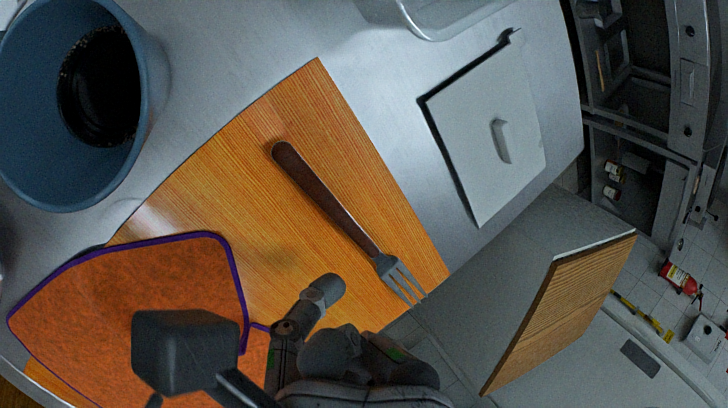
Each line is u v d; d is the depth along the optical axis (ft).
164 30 0.450
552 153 1.053
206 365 0.202
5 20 0.225
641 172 5.703
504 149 0.854
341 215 0.724
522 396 4.804
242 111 0.588
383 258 0.857
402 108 0.732
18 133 0.239
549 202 3.759
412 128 0.767
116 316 0.575
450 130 0.780
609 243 2.966
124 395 0.731
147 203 0.569
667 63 4.047
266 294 0.798
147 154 0.537
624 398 3.625
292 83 0.597
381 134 0.741
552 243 2.616
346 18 0.584
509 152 0.848
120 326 0.581
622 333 4.448
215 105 0.560
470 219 1.006
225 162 0.610
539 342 3.123
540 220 3.106
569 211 3.561
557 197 4.050
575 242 2.706
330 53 0.607
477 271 3.311
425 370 0.329
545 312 2.730
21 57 0.196
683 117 2.886
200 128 0.566
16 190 0.222
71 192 0.295
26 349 0.502
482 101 0.781
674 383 3.113
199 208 0.627
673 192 3.744
